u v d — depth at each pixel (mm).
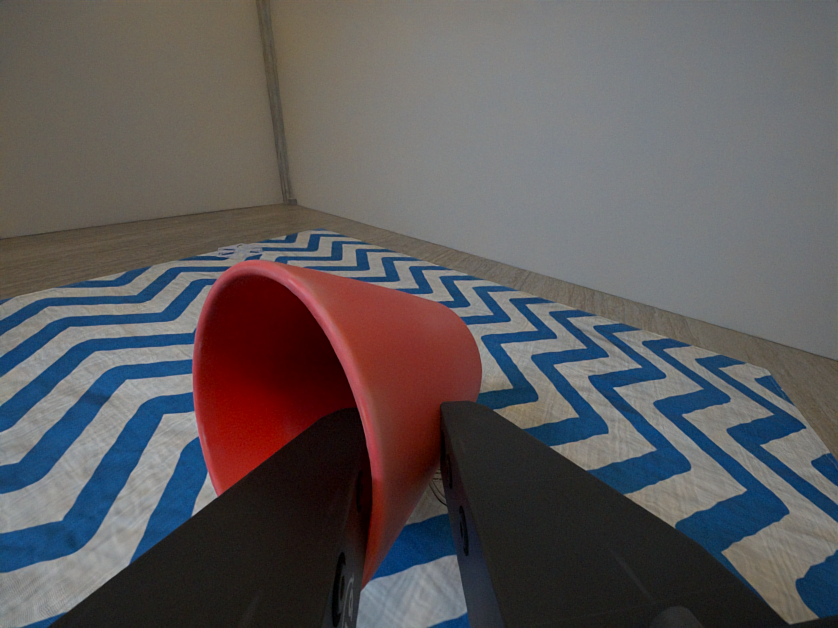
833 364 416
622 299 530
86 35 452
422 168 623
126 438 202
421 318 109
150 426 212
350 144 685
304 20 615
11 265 382
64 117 461
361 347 70
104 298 342
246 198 758
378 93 603
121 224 558
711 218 433
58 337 278
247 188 752
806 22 323
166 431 211
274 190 817
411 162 630
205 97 613
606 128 450
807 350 438
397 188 672
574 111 461
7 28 390
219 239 549
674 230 460
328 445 71
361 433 77
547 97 470
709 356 392
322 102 676
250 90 682
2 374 234
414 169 633
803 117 352
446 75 528
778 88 353
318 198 805
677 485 222
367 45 574
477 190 586
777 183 386
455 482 66
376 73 588
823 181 365
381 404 67
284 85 708
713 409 301
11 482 170
